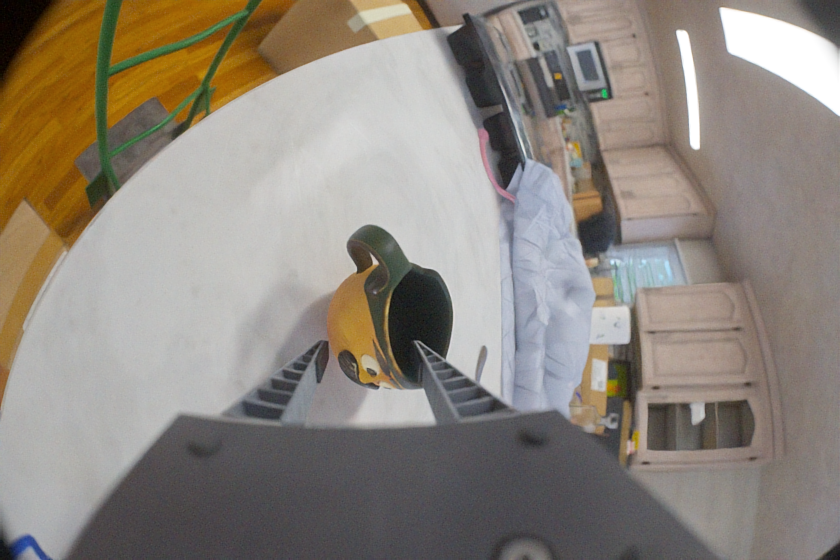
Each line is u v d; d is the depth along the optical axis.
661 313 1.601
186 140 0.093
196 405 0.101
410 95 0.254
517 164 0.450
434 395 0.111
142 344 0.082
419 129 0.266
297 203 0.154
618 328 0.936
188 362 0.101
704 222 1.812
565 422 0.056
